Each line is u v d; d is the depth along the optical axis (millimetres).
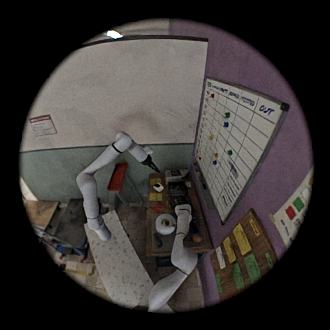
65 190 1810
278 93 370
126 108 1163
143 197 2018
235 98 609
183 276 519
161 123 1280
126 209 2097
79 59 863
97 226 885
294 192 338
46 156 1409
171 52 908
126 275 875
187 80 1048
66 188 1784
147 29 3104
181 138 1402
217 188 869
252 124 506
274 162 421
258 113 466
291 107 328
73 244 1372
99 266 907
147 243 982
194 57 937
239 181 619
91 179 655
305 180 298
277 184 408
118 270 898
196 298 1199
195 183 1449
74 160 1482
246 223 551
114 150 662
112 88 1043
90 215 787
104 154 658
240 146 601
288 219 353
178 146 1465
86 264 1433
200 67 986
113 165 1574
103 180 1726
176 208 826
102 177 1689
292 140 342
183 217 738
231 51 597
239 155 612
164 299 484
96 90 1039
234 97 616
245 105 539
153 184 1464
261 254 438
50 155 1406
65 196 1899
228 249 689
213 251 917
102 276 852
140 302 734
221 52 701
